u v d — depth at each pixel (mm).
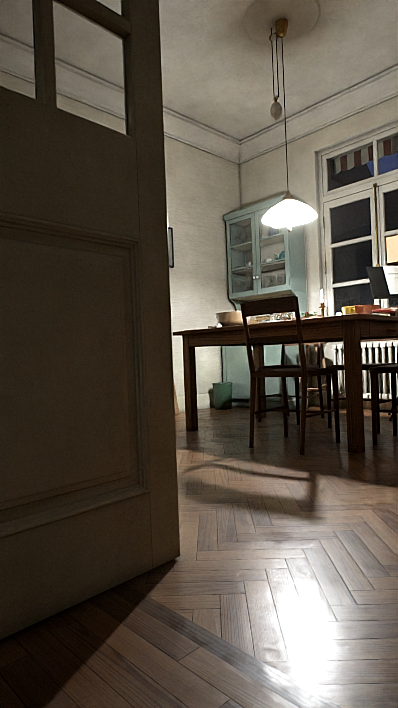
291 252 4572
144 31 1232
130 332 1182
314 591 1067
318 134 4628
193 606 1023
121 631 940
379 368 2636
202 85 4079
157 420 1222
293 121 4696
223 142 5077
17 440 953
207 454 2600
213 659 842
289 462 2334
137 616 992
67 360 1041
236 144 5167
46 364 1005
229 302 5204
